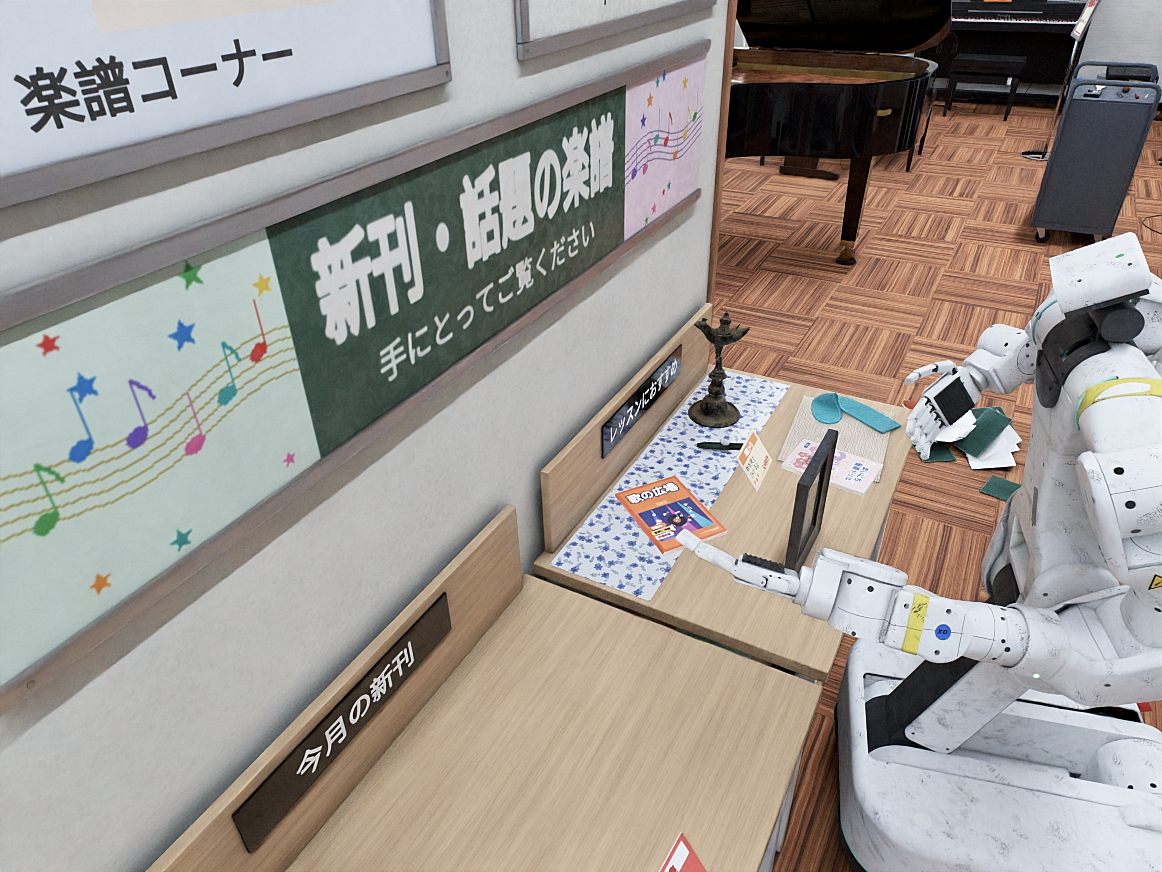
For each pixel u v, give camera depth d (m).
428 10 0.959
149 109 0.692
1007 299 3.984
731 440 1.927
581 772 1.198
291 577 1.001
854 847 1.447
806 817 1.759
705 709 1.286
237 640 0.947
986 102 7.746
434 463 1.216
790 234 4.837
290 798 1.049
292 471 0.944
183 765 0.922
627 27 1.384
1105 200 4.327
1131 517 0.892
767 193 5.528
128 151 0.679
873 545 1.604
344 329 0.961
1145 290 0.959
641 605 1.487
